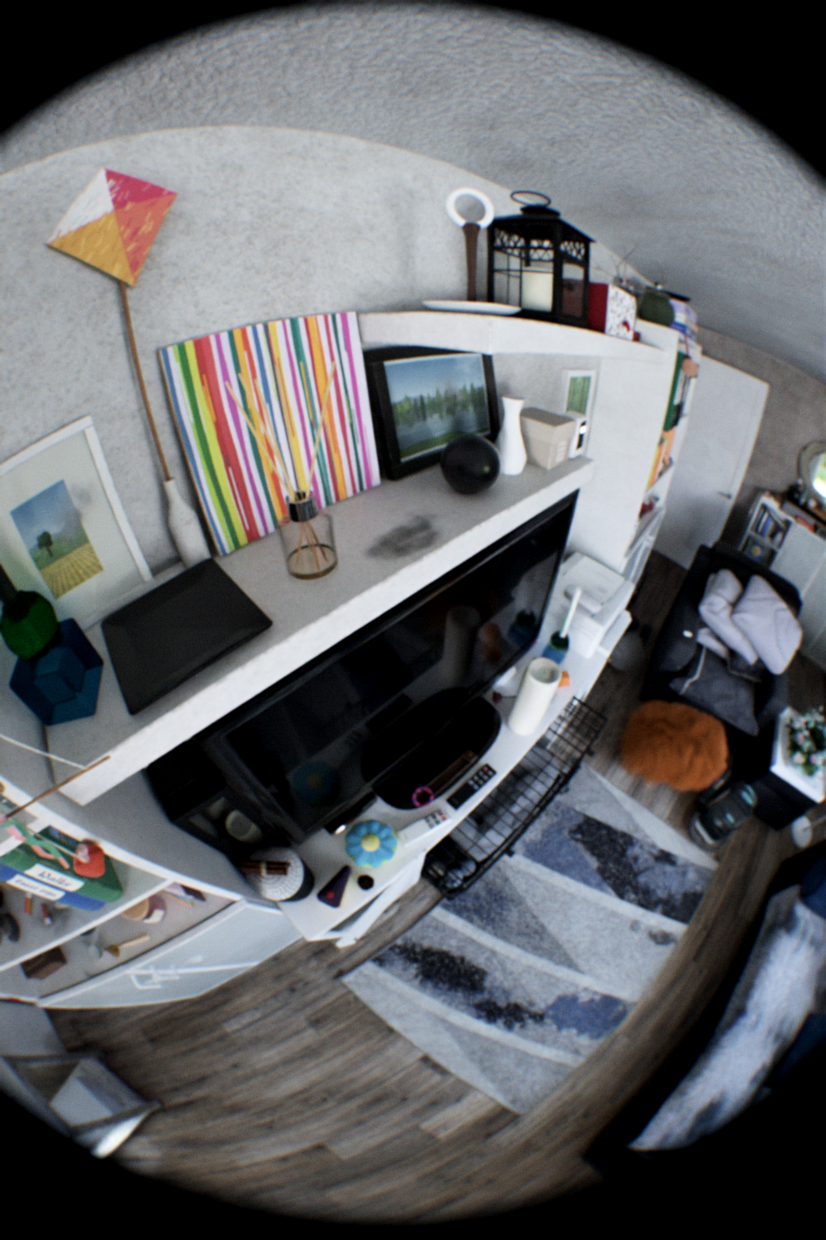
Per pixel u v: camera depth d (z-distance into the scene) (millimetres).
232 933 696
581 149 207
